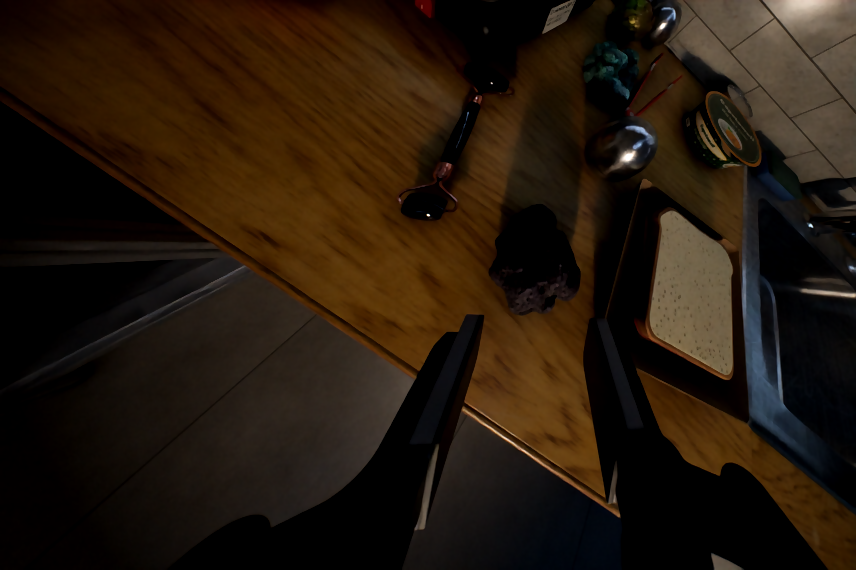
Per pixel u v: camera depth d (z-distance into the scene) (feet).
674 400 0.569
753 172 1.356
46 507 1.314
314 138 0.430
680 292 0.576
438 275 0.439
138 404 1.547
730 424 0.618
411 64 0.584
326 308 0.356
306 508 1.688
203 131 0.366
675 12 1.147
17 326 1.124
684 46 1.456
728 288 0.672
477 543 2.002
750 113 1.337
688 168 1.034
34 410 1.394
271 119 0.411
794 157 1.559
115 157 0.317
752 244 1.028
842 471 0.741
